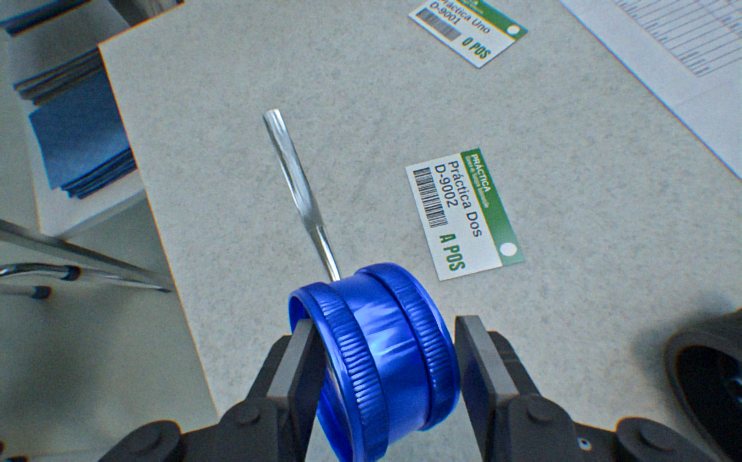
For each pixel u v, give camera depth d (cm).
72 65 66.7
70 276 75.5
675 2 26.7
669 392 17.9
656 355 18.6
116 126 58.2
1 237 50.8
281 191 25.2
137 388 96.1
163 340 100.1
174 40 32.5
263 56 30.3
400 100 26.7
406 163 24.7
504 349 9.8
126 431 92.4
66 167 56.5
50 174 56.4
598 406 18.1
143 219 115.8
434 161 24.3
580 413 18.1
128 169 60.6
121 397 95.8
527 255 21.3
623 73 25.1
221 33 32.1
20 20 72.1
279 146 15.0
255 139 27.2
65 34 68.7
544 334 19.6
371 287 11.1
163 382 95.8
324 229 13.7
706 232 20.5
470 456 18.0
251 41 31.2
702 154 22.2
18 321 108.1
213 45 31.6
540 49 26.8
